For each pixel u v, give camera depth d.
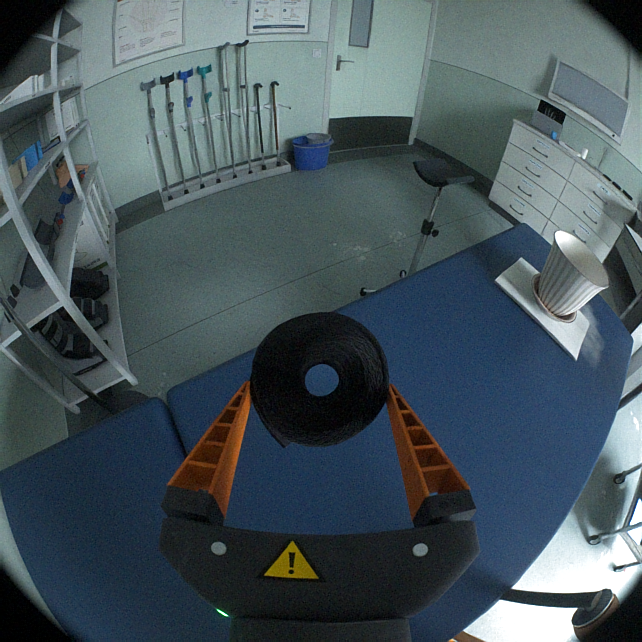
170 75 1.295
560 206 1.624
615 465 0.880
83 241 1.220
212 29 1.160
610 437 1.000
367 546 0.080
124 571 0.231
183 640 0.168
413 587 0.062
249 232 1.788
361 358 0.188
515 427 0.434
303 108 2.149
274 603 0.057
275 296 1.477
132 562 0.248
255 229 1.809
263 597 0.058
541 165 1.600
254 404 0.183
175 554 0.067
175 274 1.538
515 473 0.380
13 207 0.349
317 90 2.057
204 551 0.071
